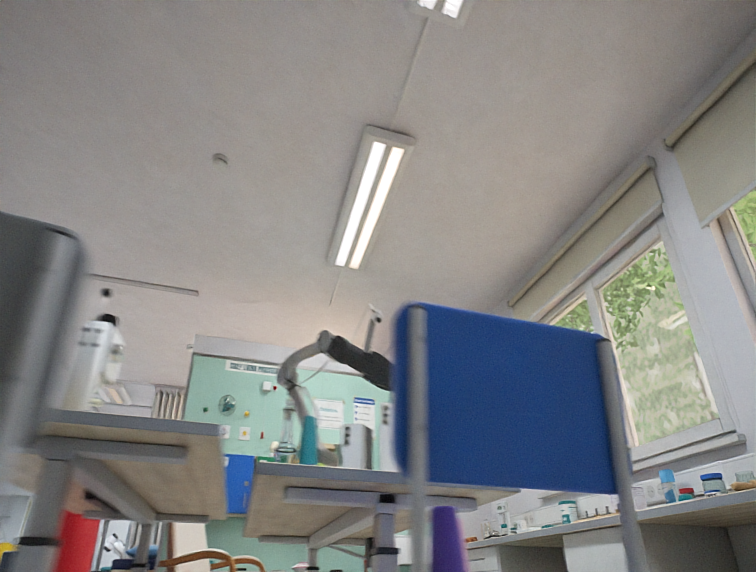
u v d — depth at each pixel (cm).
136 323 457.0
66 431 92.4
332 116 255.3
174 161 282.8
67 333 47.7
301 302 421.9
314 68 231.7
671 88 240.1
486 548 300.7
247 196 307.8
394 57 226.8
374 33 217.0
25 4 206.9
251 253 360.4
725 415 214.6
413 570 51.4
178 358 526.5
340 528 144.7
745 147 211.2
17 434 42.9
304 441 128.1
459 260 366.8
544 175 291.0
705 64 229.0
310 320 450.2
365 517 117.3
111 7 207.8
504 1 204.9
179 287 401.7
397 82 238.0
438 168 286.6
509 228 334.0
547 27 214.3
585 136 265.8
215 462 114.8
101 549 726.5
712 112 229.9
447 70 232.3
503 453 60.1
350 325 458.4
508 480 59.1
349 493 107.9
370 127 257.8
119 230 337.8
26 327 45.0
